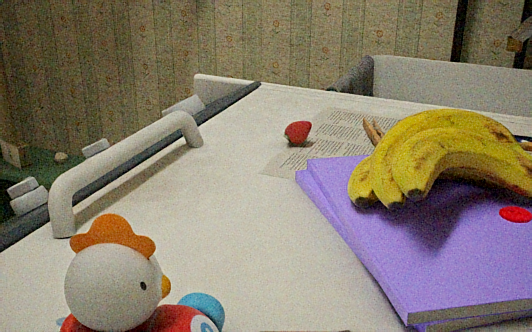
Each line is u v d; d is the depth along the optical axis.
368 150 0.644
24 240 0.479
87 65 1.867
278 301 0.412
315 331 0.368
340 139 0.671
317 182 0.546
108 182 0.579
